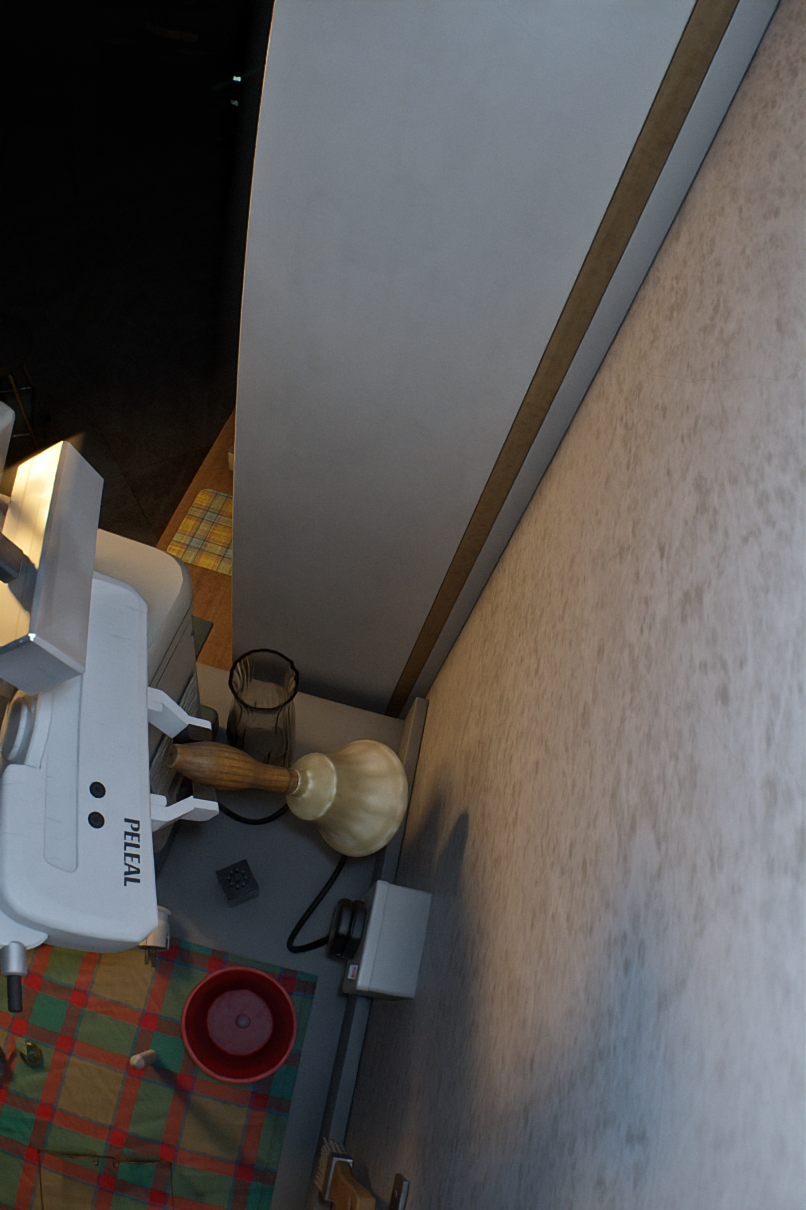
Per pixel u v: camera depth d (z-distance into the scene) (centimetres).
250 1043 57.3
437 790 58.6
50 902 23.0
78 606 19.6
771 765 15.8
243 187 354.9
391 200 36.8
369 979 43.5
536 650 40.8
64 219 296.1
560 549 41.8
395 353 45.6
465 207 36.5
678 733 21.1
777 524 18.6
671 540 25.9
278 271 41.7
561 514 43.8
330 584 68.1
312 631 75.7
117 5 360.0
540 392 46.2
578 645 33.5
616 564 31.3
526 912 29.0
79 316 250.7
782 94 22.9
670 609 24.3
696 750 19.7
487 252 38.6
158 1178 47.2
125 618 35.0
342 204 37.4
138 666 33.8
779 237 21.8
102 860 25.9
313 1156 52.4
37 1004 54.2
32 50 471.9
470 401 47.8
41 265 267.6
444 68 30.2
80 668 18.6
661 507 27.7
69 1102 49.3
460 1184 23.9
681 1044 14.9
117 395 228.2
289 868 70.1
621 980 19.1
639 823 21.7
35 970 56.2
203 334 260.3
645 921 19.1
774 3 23.9
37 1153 45.1
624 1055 17.1
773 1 23.8
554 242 37.3
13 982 20.9
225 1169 49.5
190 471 215.1
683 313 30.4
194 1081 54.2
